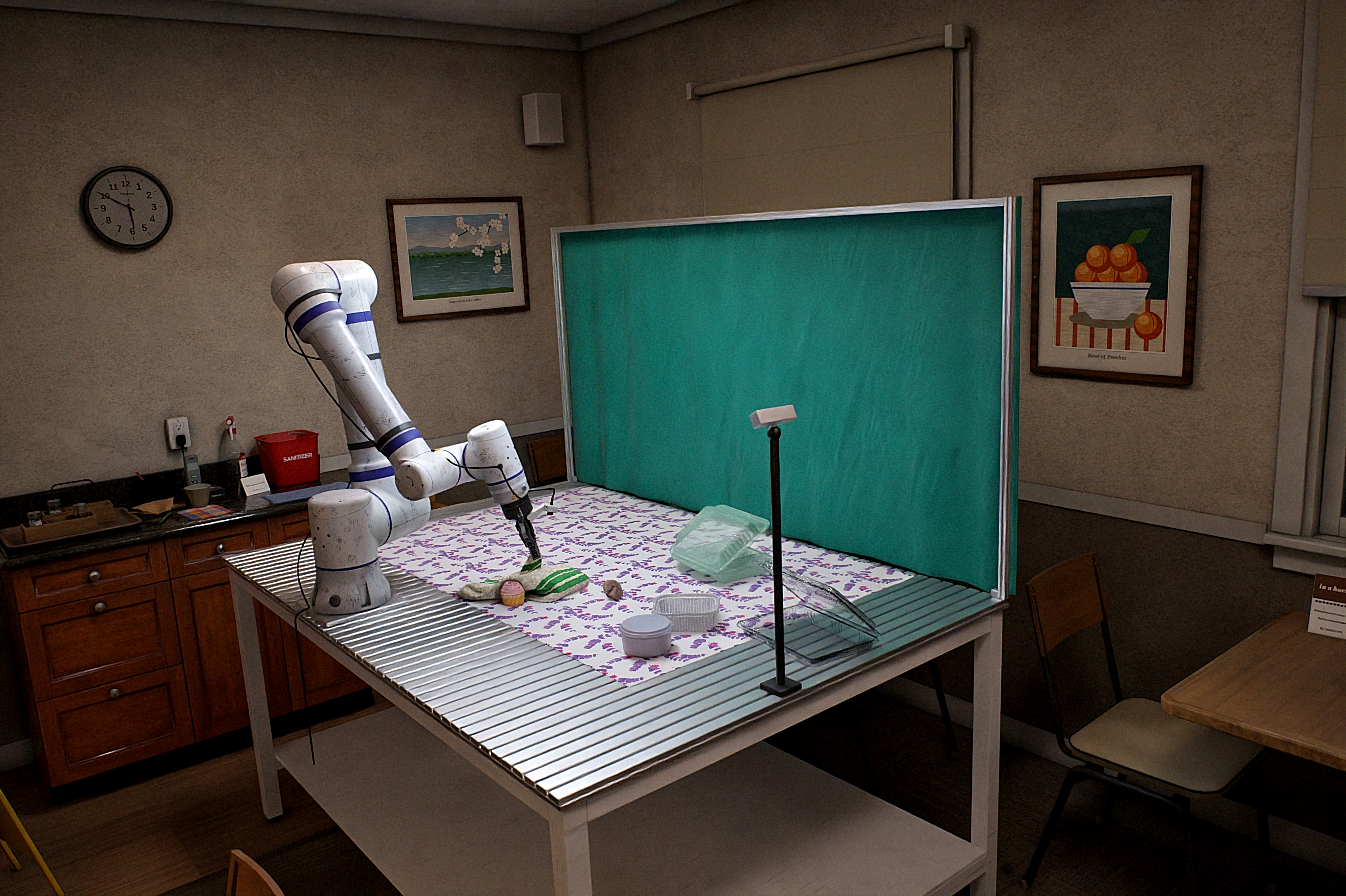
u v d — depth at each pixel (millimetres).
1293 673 2316
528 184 4762
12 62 3447
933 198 3396
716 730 1892
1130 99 2874
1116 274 2979
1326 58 2445
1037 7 3044
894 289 2612
